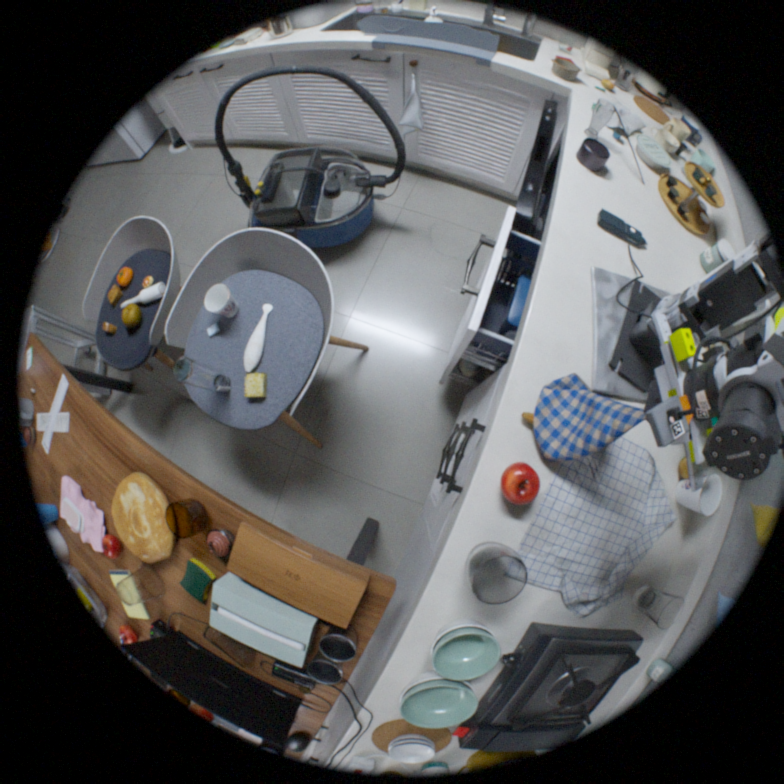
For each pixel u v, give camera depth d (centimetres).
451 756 45.1
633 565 52.2
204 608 59.5
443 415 140.5
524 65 74.4
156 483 63.8
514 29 81.7
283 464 137.2
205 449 137.6
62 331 146.7
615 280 60.0
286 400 91.1
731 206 57.5
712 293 34.4
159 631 53.1
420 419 140.3
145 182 162.8
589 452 47.5
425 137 128.3
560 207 64.1
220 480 135.7
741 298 30.3
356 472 137.1
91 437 64.9
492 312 97.7
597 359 57.6
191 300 92.0
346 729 48.7
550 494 55.4
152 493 59.4
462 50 74.6
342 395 141.5
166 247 97.1
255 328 93.9
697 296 37.4
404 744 41.3
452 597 53.0
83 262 154.3
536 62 75.2
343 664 58.3
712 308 35.9
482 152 126.2
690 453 28.1
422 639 51.6
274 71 61.7
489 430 58.3
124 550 60.7
